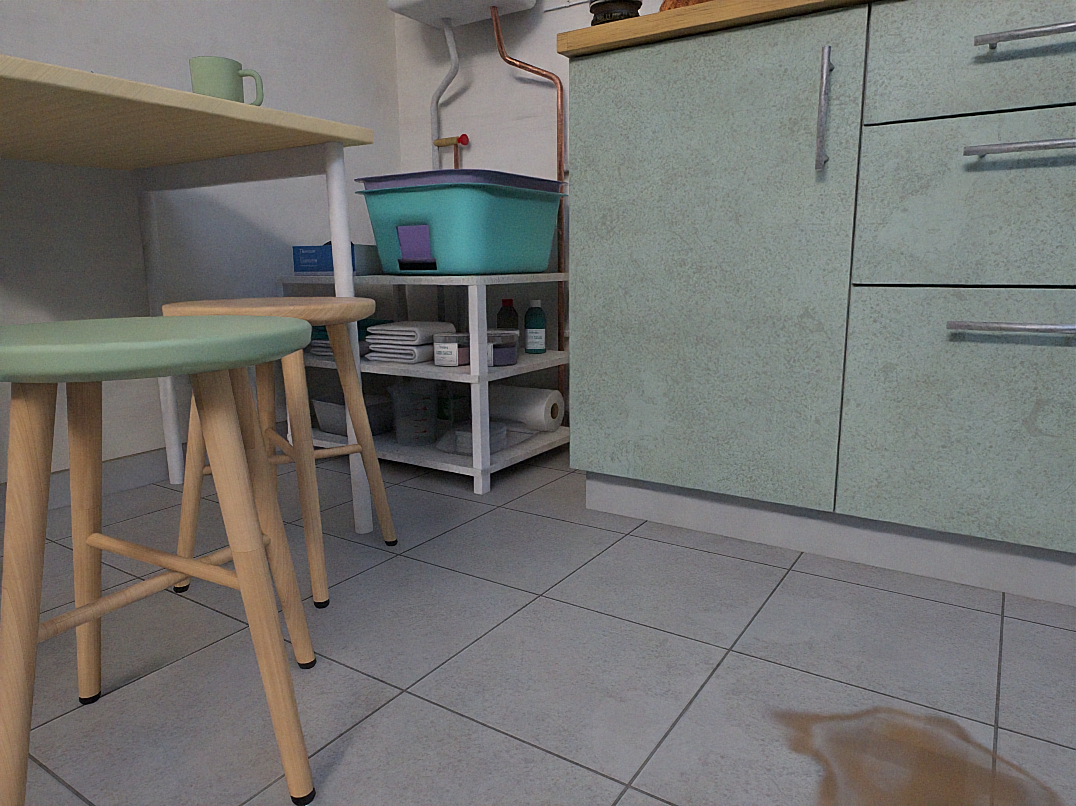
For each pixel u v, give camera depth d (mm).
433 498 1586
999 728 792
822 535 1252
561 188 1949
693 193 1207
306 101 1983
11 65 808
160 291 1622
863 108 1066
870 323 1090
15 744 617
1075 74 913
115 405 1635
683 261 1236
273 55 1885
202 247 1772
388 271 1715
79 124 1074
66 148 1290
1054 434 986
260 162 1355
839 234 1094
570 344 1387
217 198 1793
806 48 1077
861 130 1068
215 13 1743
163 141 1228
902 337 1070
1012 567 1101
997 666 912
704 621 1033
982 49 961
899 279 1059
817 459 1166
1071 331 923
